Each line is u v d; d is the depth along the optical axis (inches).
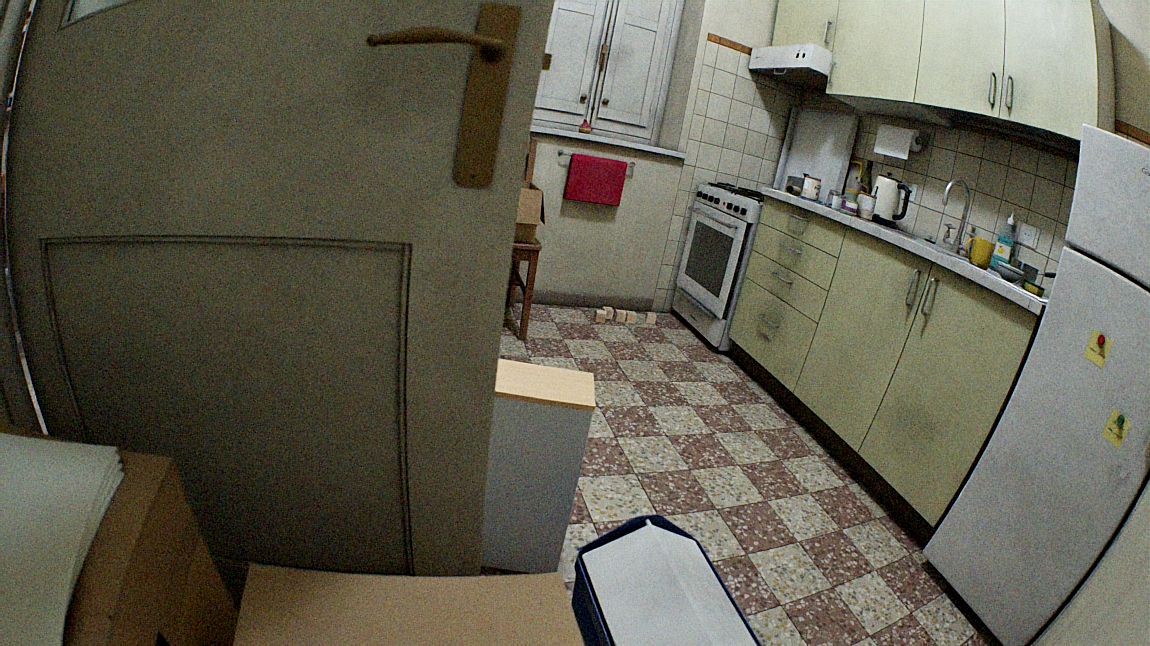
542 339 92.76
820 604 42.15
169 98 14.36
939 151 68.59
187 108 14.93
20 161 10.93
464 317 22.74
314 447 23.78
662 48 102.69
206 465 22.28
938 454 48.96
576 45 97.62
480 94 18.66
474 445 25.81
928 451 50.59
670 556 27.59
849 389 65.73
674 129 104.39
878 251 61.15
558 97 101.86
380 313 21.97
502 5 17.21
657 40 100.93
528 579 18.62
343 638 13.76
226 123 15.93
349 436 24.09
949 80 53.36
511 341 89.60
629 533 30.51
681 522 52.93
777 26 93.39
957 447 46.27
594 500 54.46
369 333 22.20
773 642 37.58
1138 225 21.48
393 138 18.59
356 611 15.05
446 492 26.66
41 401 16.29
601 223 105.83
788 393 82.90
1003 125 53.95
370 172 18.89
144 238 16.50
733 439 71.20
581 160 96.21
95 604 7.04
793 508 57.28
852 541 51.74
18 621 3.38
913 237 68.98
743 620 25.74
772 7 93.09
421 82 17.92
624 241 108.94
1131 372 22.97
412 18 16.61
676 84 103.38
